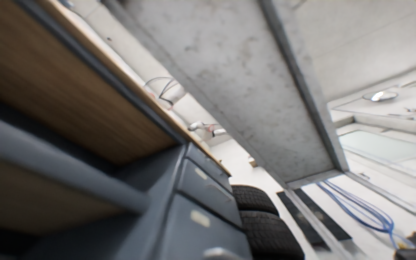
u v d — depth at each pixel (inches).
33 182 8.22
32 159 6.48
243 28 12.21
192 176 14.50
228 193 20.85
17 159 6.07
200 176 16.22
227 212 16.08
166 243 7.18
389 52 73.69
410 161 42.42
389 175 37.28
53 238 12.26
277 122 18.36
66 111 18.61
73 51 12.95
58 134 20.76
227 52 13.31
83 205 10.02
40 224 11.85
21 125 17.75
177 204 9.77
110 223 10.33
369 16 64.42
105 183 8.59
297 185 25.33
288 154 22.16
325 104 15.42
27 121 18.56
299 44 11.89
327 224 32.32
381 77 81.60
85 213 10.79
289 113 17.57
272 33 12.48
